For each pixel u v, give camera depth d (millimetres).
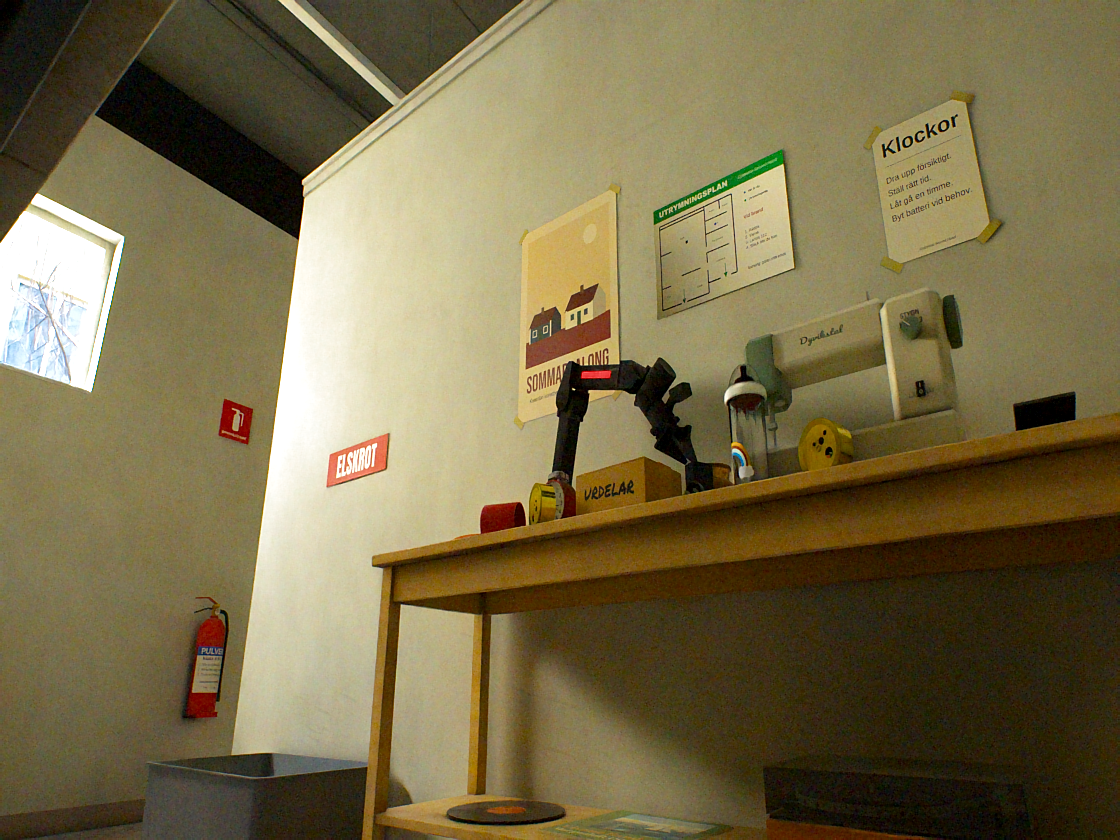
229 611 3951
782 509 1110
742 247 1765
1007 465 925
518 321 2257
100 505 3467
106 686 3368
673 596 1599
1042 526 1181
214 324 4143
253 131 4494
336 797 1979
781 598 1501
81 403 3464
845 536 1038
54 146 531
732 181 1832
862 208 1585
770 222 1729
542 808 1577
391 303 2775
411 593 1646
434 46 3903
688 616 1632
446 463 2328
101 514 3465
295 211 4787
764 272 1707
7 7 403
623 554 1285
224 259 4265
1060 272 1304
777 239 1705
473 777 1846
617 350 1955
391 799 2132
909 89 1577
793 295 1646
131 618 3509
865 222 1572
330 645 2516
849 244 1585
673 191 1959
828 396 1536
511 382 2212
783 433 1584
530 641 1921
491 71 2692
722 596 1589
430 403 2460
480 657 1928
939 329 1110
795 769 1405
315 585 2666
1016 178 1390
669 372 1600
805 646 1446
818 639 1433
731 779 1482
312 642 2593
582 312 2077
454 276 2541
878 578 1330
